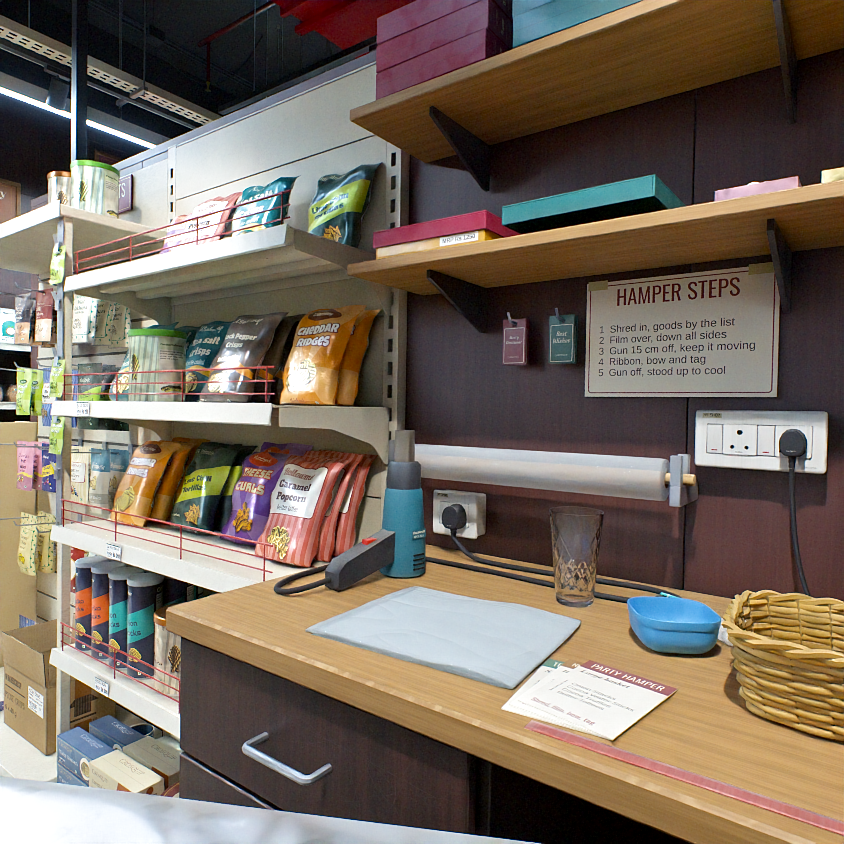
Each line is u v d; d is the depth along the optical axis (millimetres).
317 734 710
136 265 1389
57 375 1630
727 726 568
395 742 641
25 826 241
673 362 1012
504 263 1016
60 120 4023
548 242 891
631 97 1021
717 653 740
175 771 1425
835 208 719
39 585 2395
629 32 847
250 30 4203
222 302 1685
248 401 1340
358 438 1261
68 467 1656
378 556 1014
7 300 3805
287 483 1293
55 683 1755
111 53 4277
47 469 2095
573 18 867
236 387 1323
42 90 2968
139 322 1953
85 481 1986
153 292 1687
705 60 911
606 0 839
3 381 3787
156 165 1890
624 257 963
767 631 697
